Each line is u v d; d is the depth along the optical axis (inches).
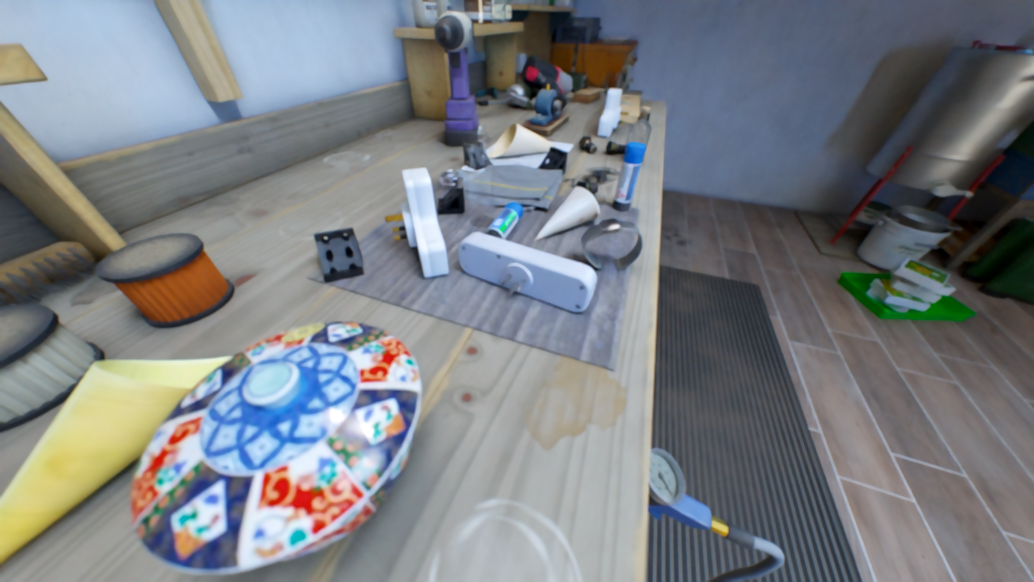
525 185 21.28
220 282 12.90
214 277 12.66
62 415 7.38
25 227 14.09
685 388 50.21
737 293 67.72
